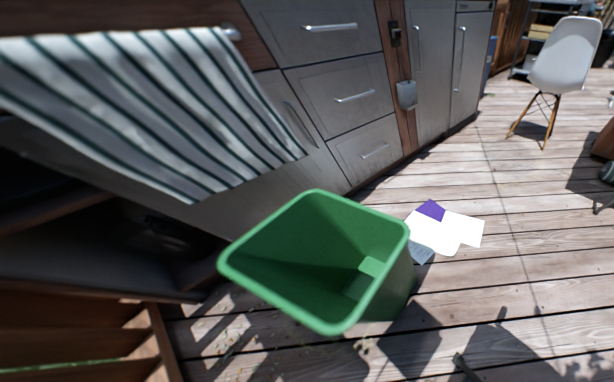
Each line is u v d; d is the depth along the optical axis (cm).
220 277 80.8
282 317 73.3
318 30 57.1
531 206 117.3
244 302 76.2
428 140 143.2
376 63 80.2
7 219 39.7
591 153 160.6
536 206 117.4
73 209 43.6
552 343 71.1
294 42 56.9
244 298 77.2
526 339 71.6
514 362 67.1
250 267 42.3
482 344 70.0
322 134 77.9
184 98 43.1
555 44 108.2
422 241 97.7
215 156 52.2
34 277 44.1
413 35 87.2
